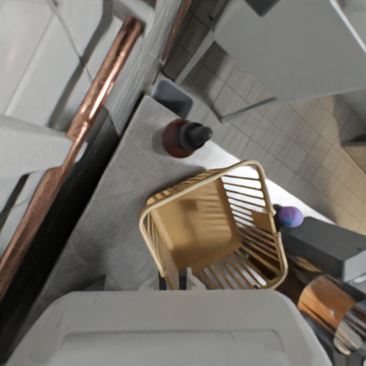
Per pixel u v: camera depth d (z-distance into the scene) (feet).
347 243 0.803
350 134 5.453
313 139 5.080
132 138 0.713
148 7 0.442
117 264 0.794
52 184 0.472
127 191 0.746
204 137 0.364
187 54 3.708
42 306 0.738
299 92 2.193
